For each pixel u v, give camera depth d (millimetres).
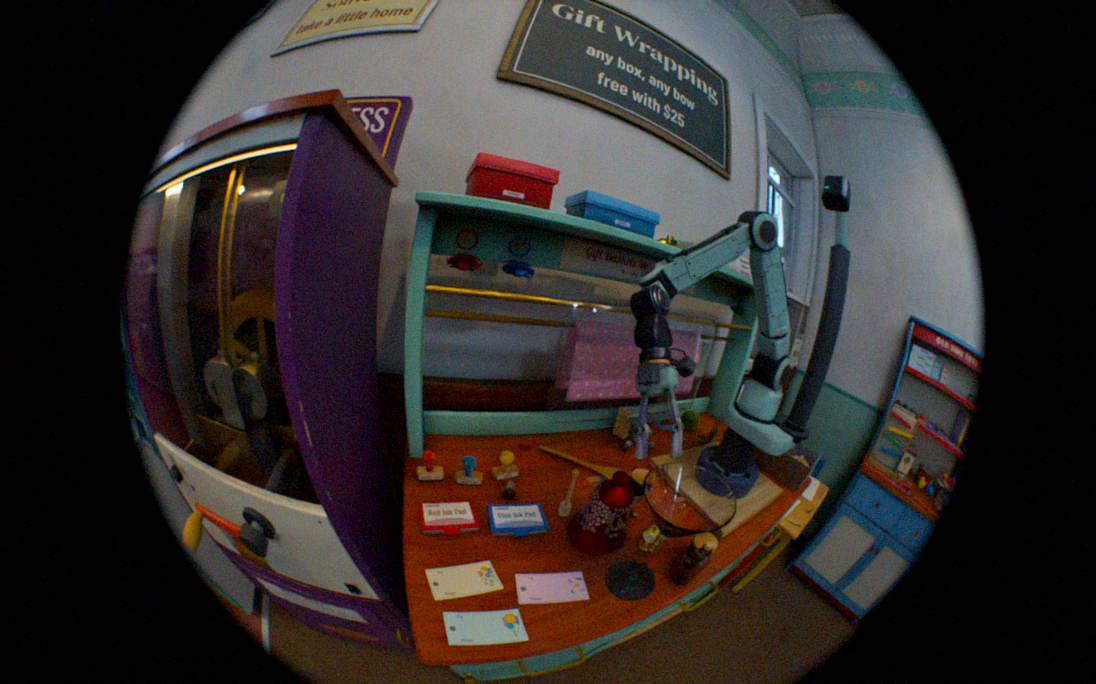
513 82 527
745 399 500
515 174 413
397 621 301
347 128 164
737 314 795
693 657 434
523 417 676
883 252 775
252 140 91
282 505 176
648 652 524
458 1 361
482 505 438
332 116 133
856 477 665
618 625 222
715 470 515
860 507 522
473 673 226
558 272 716
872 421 808
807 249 1262
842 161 924
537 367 768
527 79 522
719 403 906
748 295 826
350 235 280
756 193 919
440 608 216
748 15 623
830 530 641
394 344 618
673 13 548
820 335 384
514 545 363
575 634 208
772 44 752
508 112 553
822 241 1250
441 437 605
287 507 179
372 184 318
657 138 702
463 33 424
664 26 567
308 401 189
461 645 165
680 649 503
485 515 416
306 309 186
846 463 916
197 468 100
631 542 391
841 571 405
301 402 175
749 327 811
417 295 438
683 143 721
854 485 627
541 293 716
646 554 361
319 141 133
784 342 430
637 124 657
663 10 534
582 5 465
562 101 584
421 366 518
